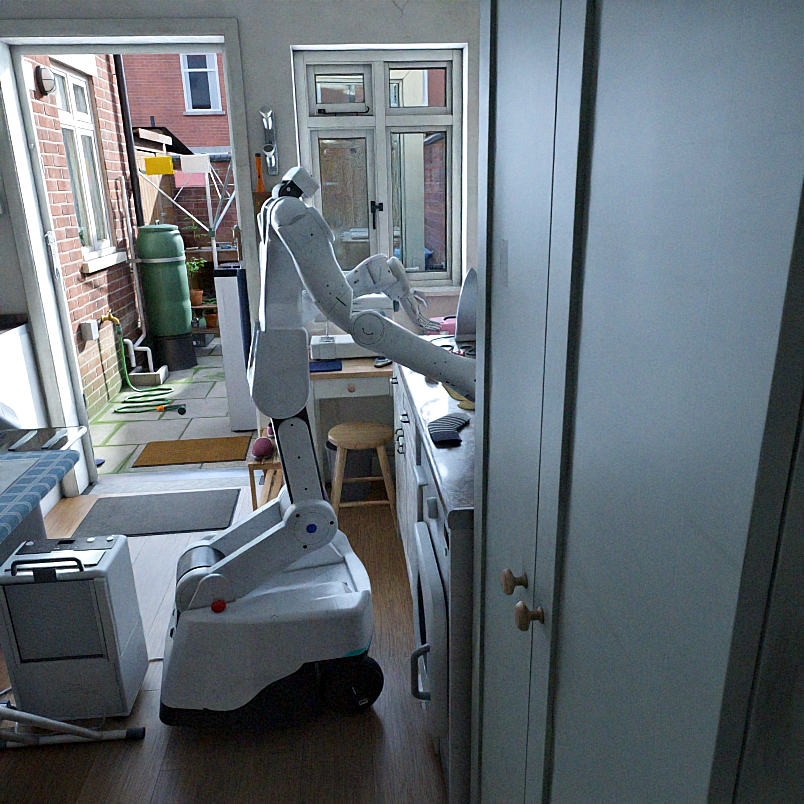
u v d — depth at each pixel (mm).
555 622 758
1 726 1966
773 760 418
